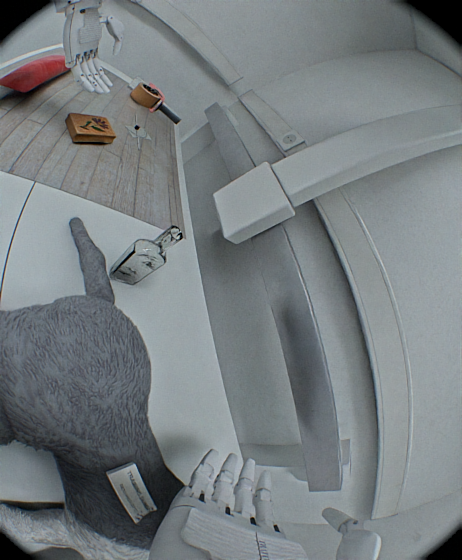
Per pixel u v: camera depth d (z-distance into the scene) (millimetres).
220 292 659
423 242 317
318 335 327
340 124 457
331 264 468
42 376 61
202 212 762
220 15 232
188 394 256
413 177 323
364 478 277
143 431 110
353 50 325
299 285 359
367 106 385
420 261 323
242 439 531
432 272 299
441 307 275
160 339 255
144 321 243
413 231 336
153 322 255
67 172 179
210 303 677
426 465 164
